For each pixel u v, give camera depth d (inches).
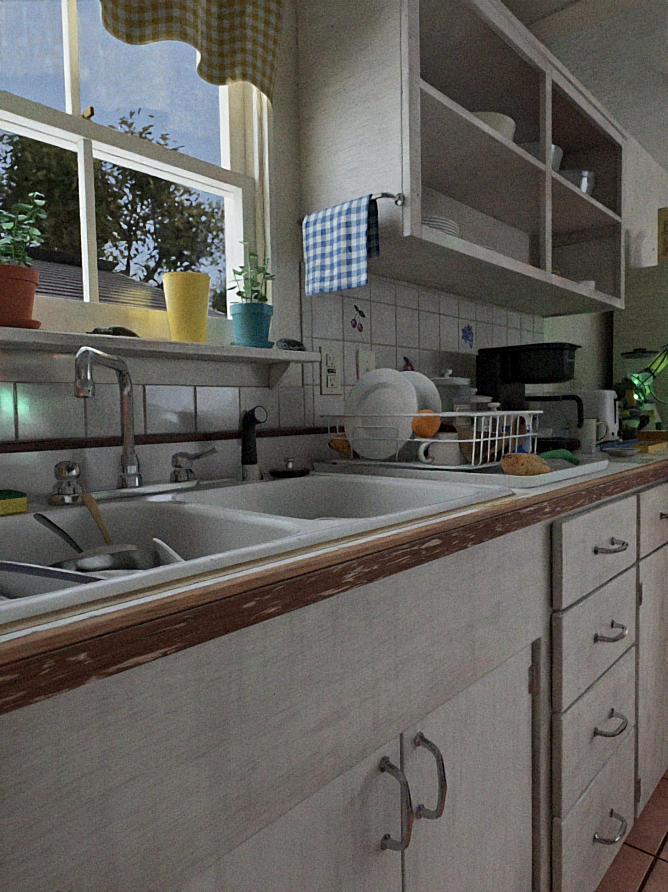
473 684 34.73
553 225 85.95
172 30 42.25
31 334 34.30
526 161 63.27
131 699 18.11
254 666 21.66
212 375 48.51
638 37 91.66
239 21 47.84
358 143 50.59
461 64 66.12
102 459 40.74
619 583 49.82
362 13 49.59
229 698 20.86
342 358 59.75
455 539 29.69
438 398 50.56
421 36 60.99
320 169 53.56
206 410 47.88
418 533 27.30
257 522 29.79
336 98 51.91
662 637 60.24
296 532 26.42
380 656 27.17
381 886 28.61
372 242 48.78
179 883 19.52
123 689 17.91
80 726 16.96
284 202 53.86
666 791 65.21
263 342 47.61
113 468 41.34
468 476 43.30
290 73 54.04
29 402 37.94
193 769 19.82
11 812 15.65
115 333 39.85
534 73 68.19
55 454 38.42
